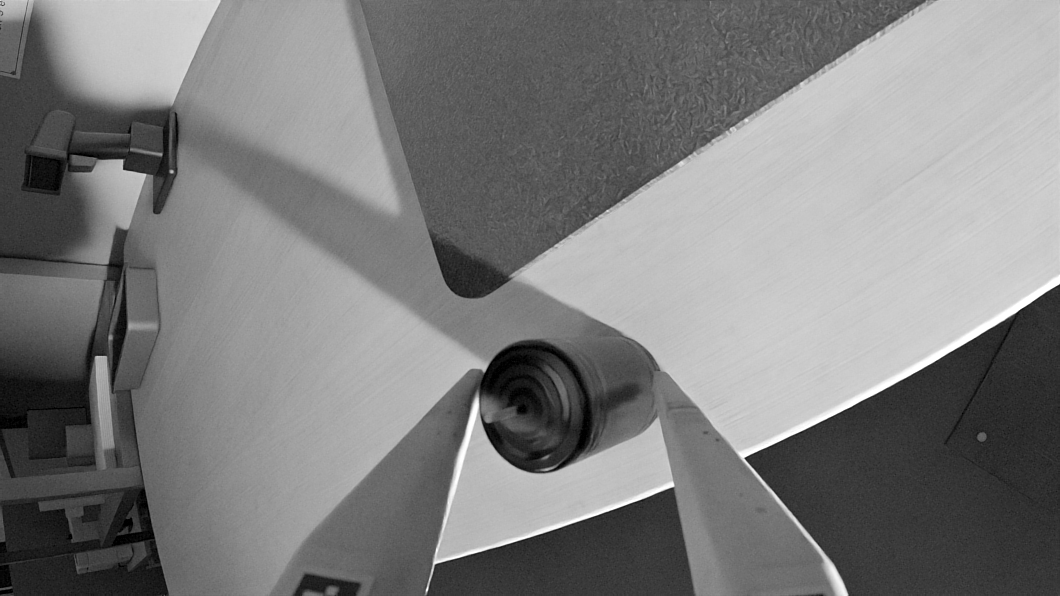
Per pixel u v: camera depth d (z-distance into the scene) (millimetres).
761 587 59
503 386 123
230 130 406
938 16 99
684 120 144
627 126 156
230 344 366
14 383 955
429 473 91
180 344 469
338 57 286
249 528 342
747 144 135
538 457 116
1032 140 86
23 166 538
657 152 150
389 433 230
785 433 125
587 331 167
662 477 147
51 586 1614
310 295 283
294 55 330
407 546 73
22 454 1306
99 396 740
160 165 550
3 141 486
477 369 138
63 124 429
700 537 76
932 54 101
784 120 129
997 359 641
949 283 100
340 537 72
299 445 286
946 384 705
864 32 110
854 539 778
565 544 1183
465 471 198
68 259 740
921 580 685
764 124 132
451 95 210
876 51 111
